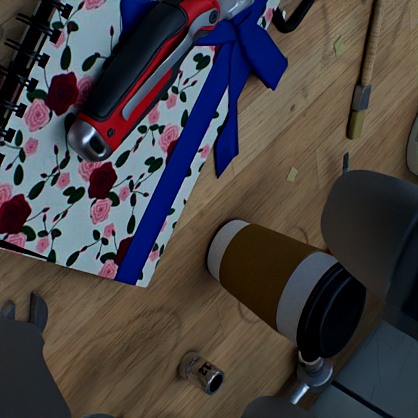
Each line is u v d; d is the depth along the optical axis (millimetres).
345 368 902
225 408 715
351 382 889
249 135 584
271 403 198
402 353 902
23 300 474
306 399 844
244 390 729
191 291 604
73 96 424
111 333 550
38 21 397
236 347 687
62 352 518
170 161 504
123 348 567
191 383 654
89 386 553
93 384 556
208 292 622
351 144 705
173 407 647
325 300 531
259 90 572
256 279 561
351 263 177
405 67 730
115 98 418
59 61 407
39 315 480
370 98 701
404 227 166
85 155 423
